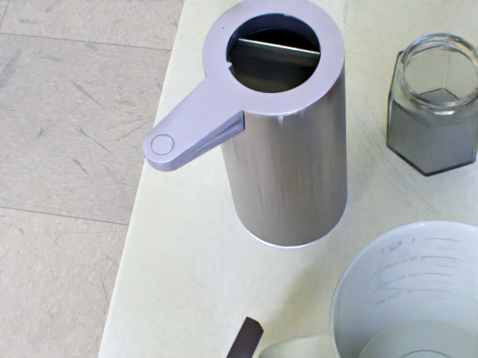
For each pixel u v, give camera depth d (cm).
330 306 76.5
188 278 78.1
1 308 171.0
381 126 81.7
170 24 189.3
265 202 72.1
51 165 180.3
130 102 183.8
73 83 186.1
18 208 177.6
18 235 175.7
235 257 78.4
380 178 80.0
